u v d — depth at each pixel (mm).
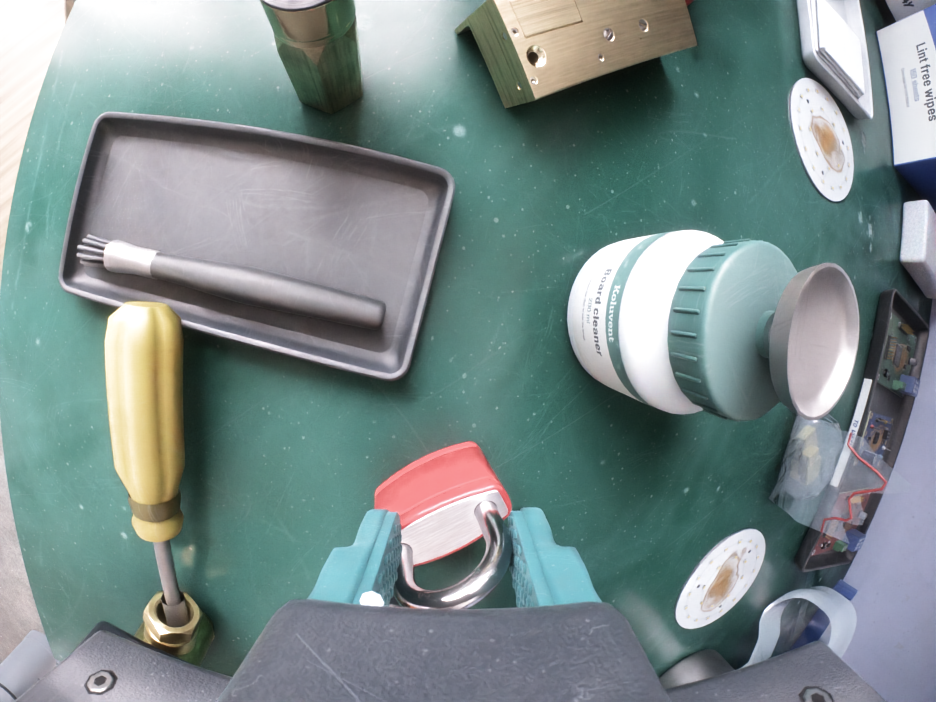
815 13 133
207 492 160
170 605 143
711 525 183
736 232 159
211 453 158
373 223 147
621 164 152
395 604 163
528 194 151
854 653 171
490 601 178
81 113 132
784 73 148
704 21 142
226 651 175
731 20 142
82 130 134
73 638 171
